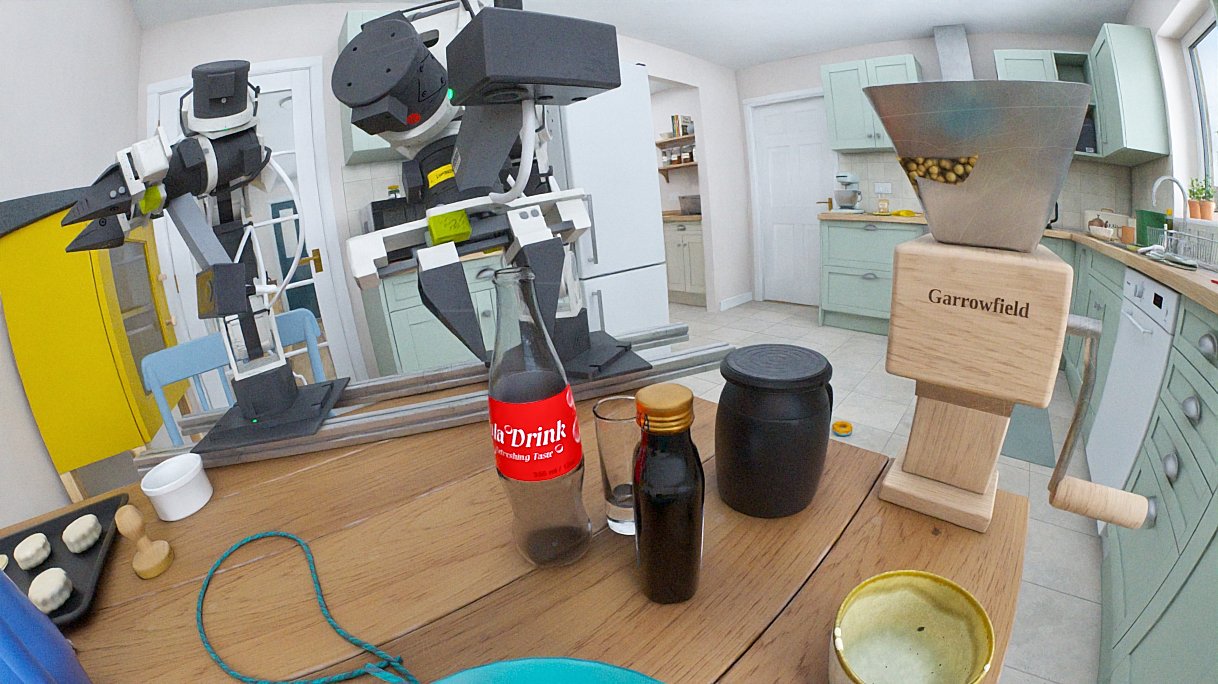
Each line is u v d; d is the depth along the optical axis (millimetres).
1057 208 1656
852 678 121
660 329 732
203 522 312
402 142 228
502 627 231
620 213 2154
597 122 1958
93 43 519
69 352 425
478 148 213
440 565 287
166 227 1290
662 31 2634
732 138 3683
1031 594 654
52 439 395
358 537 316
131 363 558
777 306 3920
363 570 277
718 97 3470
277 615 220
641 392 231
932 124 154
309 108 1617
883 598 169
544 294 265
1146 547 344
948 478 262
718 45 2912
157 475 330
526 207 279
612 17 2360
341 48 1529
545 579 272
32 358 357
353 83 180
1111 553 496
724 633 211
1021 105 112
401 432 495
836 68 2584
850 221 2736
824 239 2944
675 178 4585
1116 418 708
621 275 2233
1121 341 755
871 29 2229
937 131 154
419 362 1704
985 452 234
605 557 289
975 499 238
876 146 2587
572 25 149
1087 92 82
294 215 1707
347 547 302
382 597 252
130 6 697
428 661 203
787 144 3505
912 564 222
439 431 506
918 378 193
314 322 792
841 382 2176
